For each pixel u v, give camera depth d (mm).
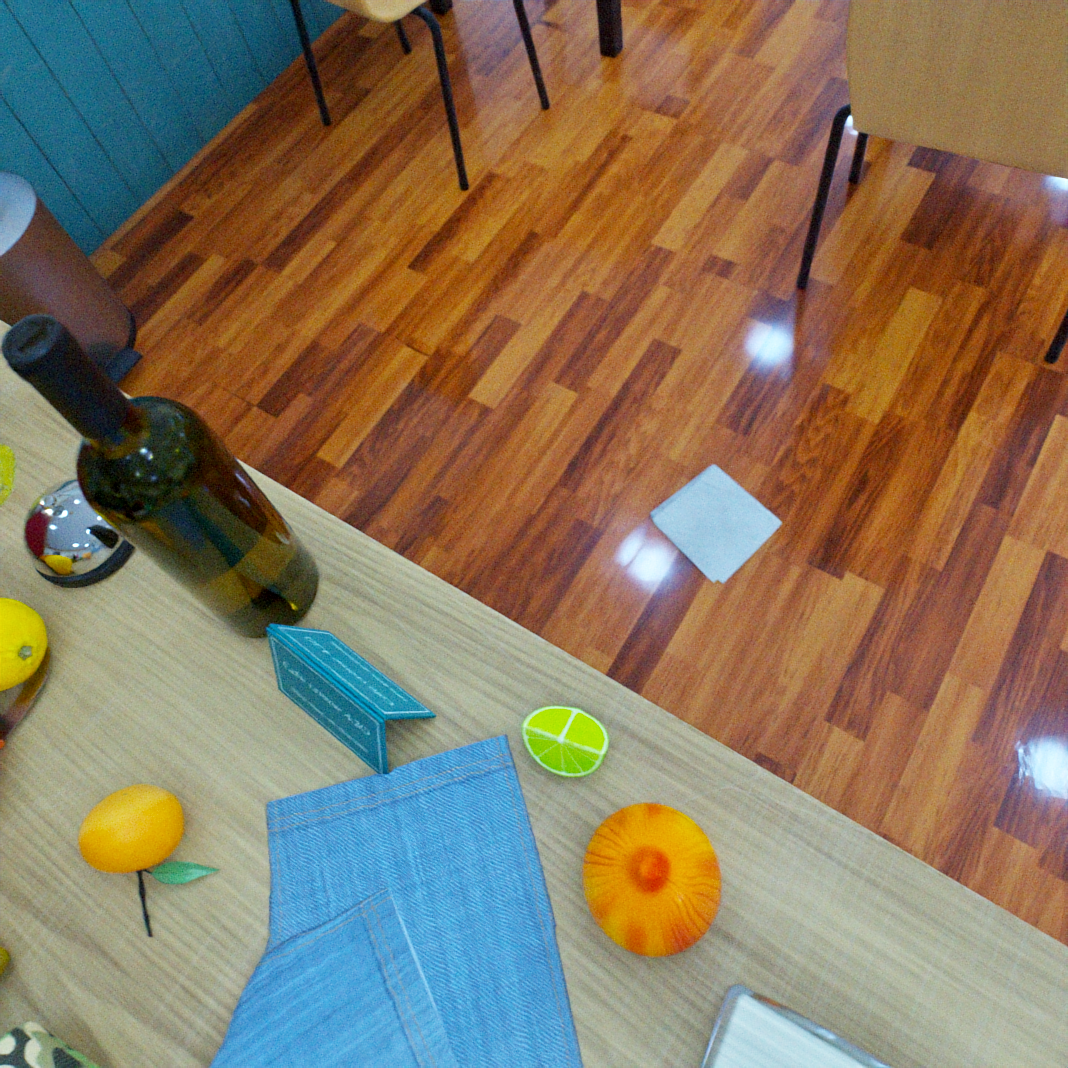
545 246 2053
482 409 1845
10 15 1876
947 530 1571
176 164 2363
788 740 1431
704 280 1936
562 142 2224
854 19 1241
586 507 1696
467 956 527
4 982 559
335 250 2144
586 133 2228
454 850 558
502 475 1758
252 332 2046
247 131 2425
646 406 1792
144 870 568
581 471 1737
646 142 2181
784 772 1407
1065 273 1812
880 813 1359
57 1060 498
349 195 2236
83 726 638
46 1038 511
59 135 2067
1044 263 1832
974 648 1463
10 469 766
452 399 1869
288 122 2420
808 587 1555
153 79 2210
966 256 1869
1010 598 1496
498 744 587
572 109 2282
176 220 2281
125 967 553
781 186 2044
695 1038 493
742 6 2397
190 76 2293
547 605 1606
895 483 1631
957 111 1306
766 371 1794
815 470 1667
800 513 1627
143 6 2113
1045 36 1129
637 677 1517
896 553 1563
